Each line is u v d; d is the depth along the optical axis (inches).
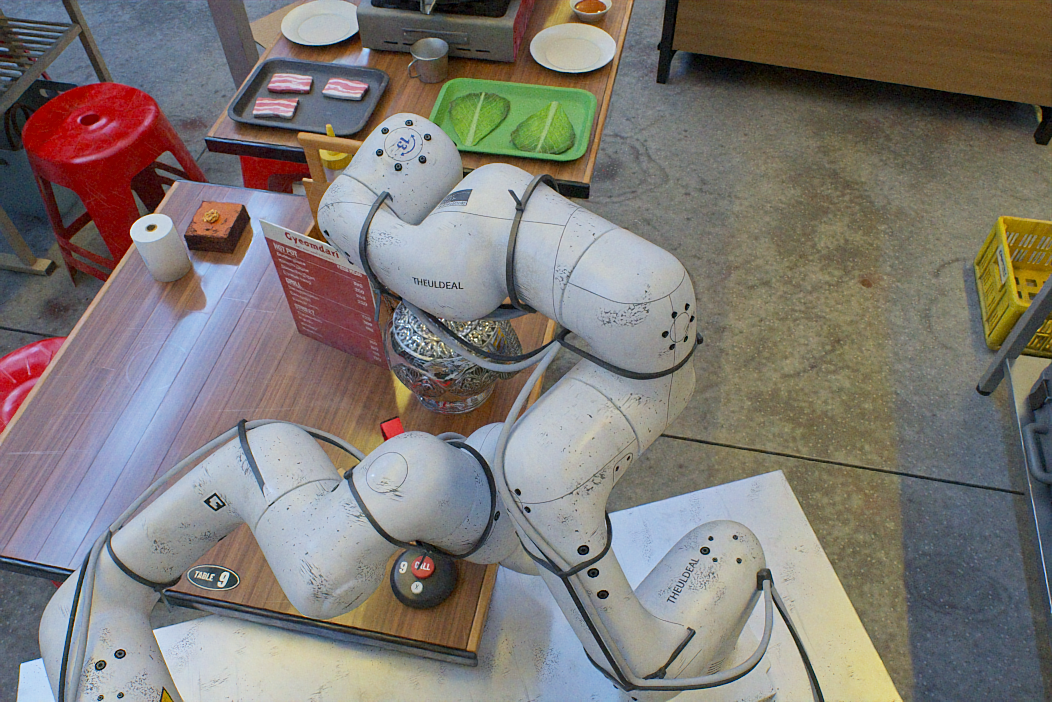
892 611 65.55
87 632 25.57
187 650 36.83
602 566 22.97
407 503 24.20
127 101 77.40
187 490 26.74
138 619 27.22
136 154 74.69
